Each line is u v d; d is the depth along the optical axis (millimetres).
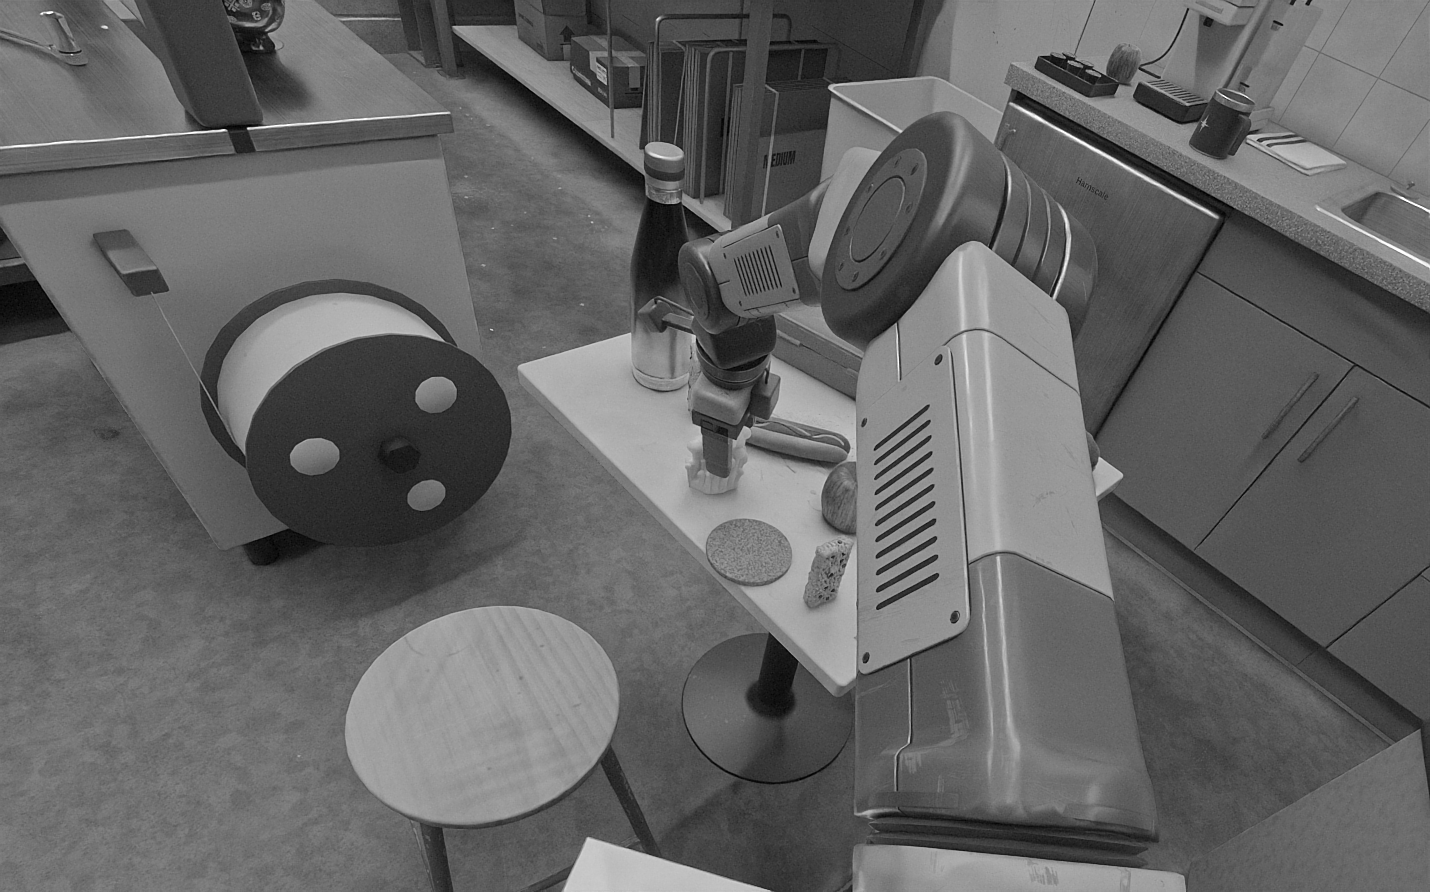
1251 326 1585
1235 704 1832
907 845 211
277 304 1115
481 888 1215
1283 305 1525
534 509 1741
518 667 956
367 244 1208
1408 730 1815
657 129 2458
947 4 2255
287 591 1473
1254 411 1661
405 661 928
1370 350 1457
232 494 1322
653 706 1488
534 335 2147
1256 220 1489
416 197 1213
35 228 931
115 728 1248
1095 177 1629
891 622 249
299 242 1140
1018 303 285
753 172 2180
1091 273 319
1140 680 1814
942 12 2277
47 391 1652
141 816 1176
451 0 3015
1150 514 1964
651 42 2368
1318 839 1158
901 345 290
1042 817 192
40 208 923
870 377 304
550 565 1650
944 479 245
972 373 255
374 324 1139
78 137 906
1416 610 1618
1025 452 251
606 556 1700
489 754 877
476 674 937
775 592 772
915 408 270
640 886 603
